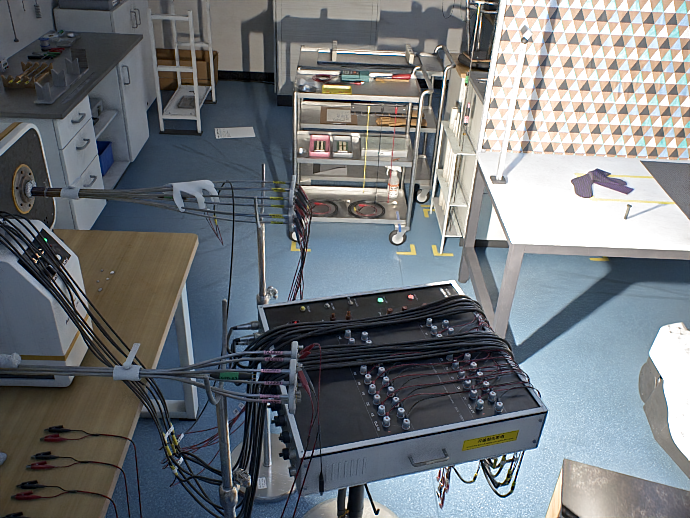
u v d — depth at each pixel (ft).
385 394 4.255
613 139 9.986
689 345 8.068
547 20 9.044
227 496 4.411
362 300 5.122
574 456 8.085
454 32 19.383
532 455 8.068
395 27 19.280
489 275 11.453
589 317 10.544
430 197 13.910
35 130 5.905
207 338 9.662
